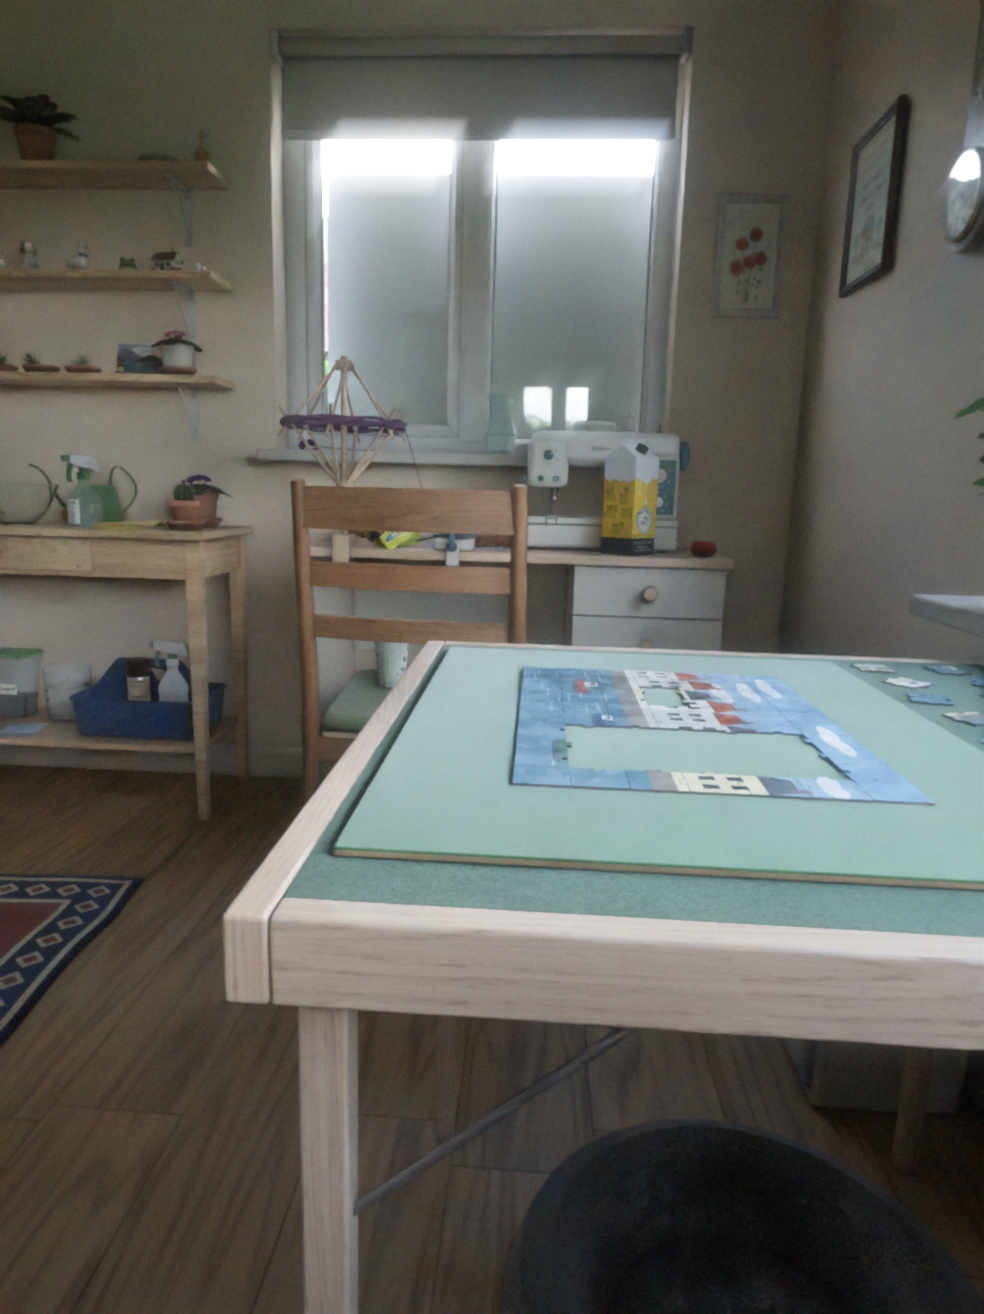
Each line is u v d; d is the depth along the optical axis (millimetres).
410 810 515
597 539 2116
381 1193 461
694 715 746
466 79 2304
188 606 2193
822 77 2208
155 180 2296
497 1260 1015
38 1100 1256
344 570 1502
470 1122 1235
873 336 1850
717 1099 1295
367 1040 1411
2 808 2357
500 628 1507
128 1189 1103
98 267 2421
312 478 2490
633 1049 1406
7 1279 975
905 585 1641
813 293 2282
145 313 2435
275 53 2286
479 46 2254
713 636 2012
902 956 377
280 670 2604
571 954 387
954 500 1459
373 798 533
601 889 433
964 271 1455
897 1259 887
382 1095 1285
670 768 607
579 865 453
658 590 2001
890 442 1738
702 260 2308
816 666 986
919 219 1641
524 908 411
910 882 442
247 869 2024
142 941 1696
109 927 1746
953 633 1445
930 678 966
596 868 453
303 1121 444
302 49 2287
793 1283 946
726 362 2352
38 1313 936
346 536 2000
